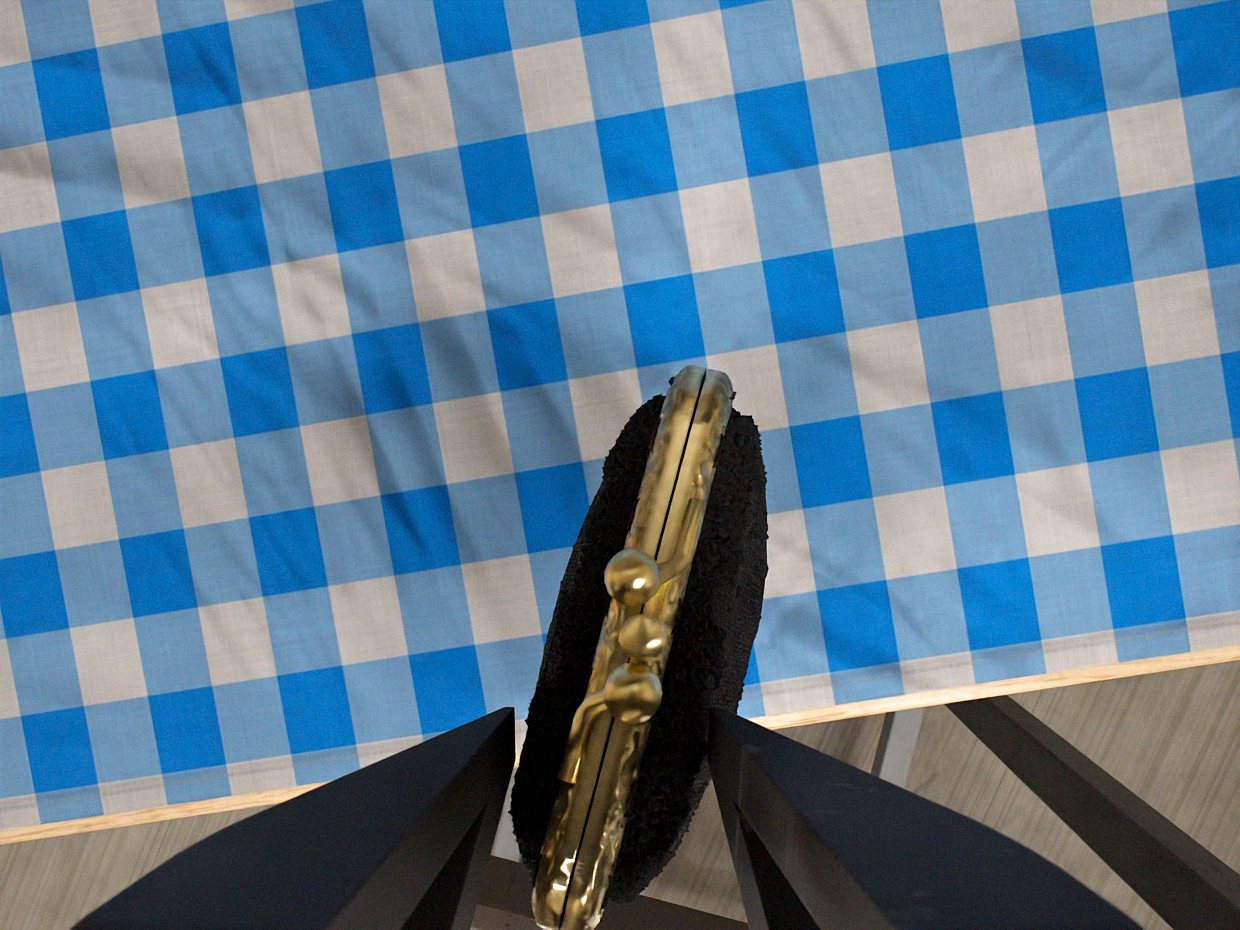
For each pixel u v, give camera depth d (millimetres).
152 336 279
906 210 266
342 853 80
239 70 275
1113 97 262
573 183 271
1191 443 264
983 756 1165
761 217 269
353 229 275
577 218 271
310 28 274
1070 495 267
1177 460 265
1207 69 261
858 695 272
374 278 275
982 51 264
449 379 275
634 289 271
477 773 114
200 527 281
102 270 279
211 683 282
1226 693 1146
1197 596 266
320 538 279
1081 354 265
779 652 273
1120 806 571
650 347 272
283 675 281
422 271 274
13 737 286
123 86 277
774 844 101
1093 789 598
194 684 282
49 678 285
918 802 93
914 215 266
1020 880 75
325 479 278
